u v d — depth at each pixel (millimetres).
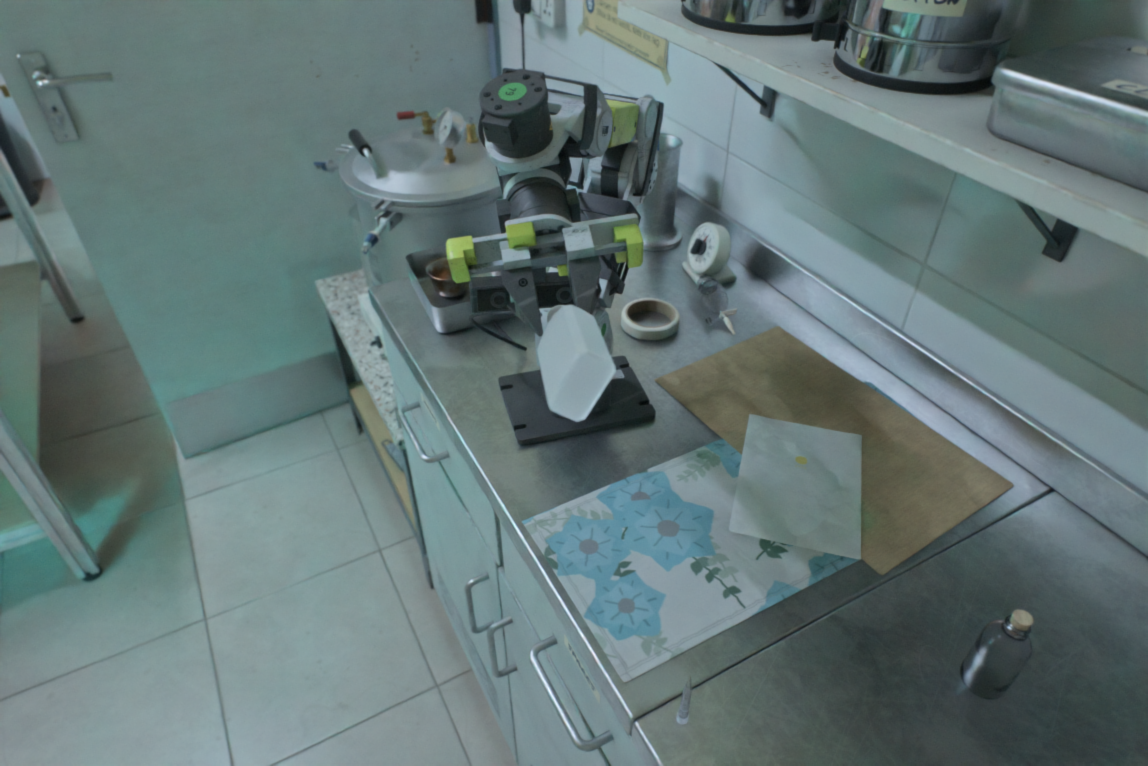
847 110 686
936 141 616
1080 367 813
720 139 1229
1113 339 774
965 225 882
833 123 1010
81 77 1451
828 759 634
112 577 1799
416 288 1152
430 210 1342
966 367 942
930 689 682
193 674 1611
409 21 1770
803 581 769
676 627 728
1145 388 761
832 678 690
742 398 989
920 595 759
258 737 1508
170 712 1547
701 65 1215
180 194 1714
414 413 1190
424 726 1526
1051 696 679
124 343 2513
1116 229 516
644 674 692
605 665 698
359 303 1806
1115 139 534
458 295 1166
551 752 1047
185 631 1690
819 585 767
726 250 1165
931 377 975
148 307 1816
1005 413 894
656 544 804
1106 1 688
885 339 1024
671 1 949
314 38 1683
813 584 768
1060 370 834
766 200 1175
